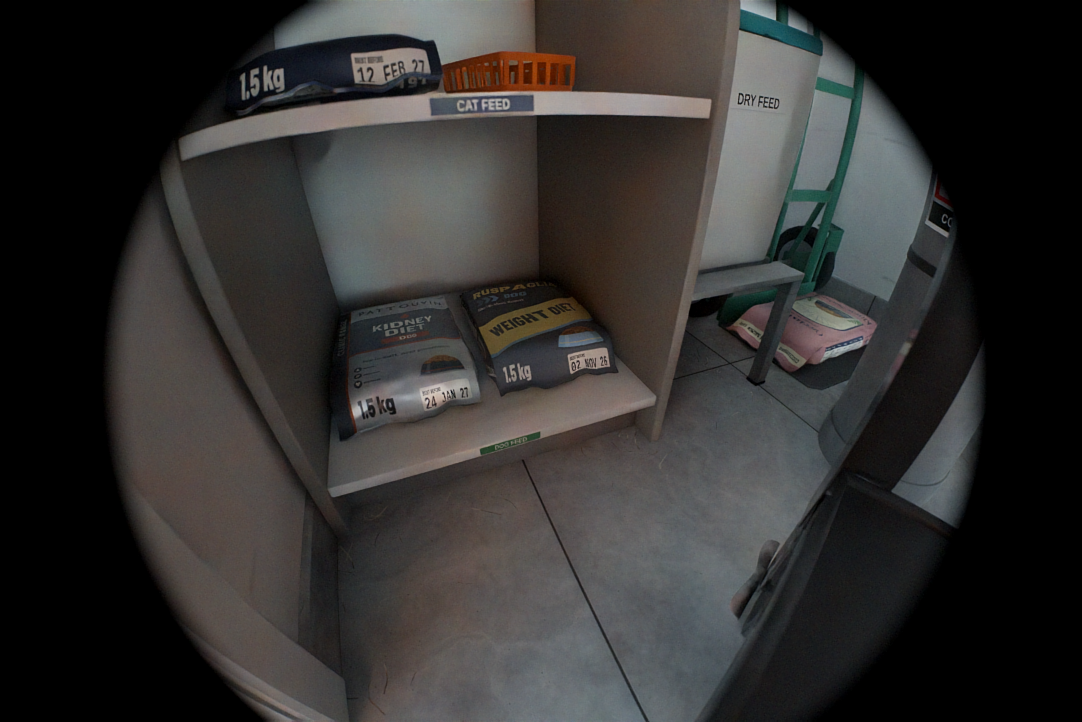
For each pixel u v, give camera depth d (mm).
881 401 242
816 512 297
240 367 320
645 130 455
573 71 470
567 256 762
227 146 235
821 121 910
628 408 566
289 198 545
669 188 444
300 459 396
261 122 237
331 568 434
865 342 811
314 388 493
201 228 257
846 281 976
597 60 503
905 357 221
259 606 270
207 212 270
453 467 553
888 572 248
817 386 734
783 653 214
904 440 281
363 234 745
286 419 368
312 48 288
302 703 253
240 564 263
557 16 564
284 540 353
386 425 529
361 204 713
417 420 522
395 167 700
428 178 733
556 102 305
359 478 455
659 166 450
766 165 532
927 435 266
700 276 591
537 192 828
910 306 424
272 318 388
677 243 456
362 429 498
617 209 559
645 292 542
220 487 267
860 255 924
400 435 513
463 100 280
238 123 230
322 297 660
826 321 824
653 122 438
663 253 485
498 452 570
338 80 299
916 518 278
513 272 913
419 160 708
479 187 778
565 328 618
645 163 473
